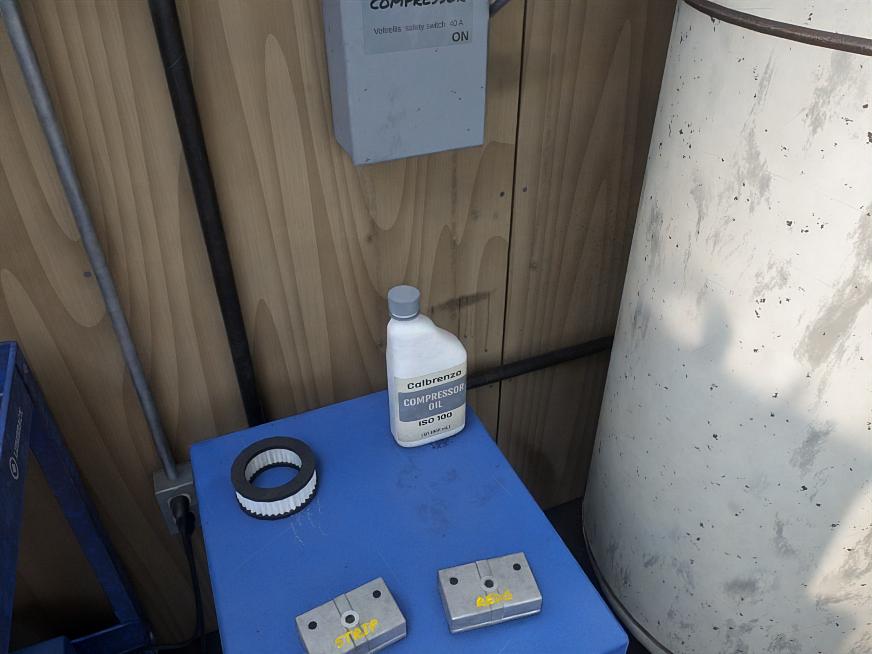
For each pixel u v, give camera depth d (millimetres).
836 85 545
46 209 782
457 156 958
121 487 1043
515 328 1194
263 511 818
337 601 701
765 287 662
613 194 1113
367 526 815
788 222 619
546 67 937
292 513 828
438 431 916
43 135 739
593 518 1131
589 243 1152
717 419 771
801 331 652
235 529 813
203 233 845
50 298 840
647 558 972
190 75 741
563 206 1085
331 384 1096
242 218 882
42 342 867
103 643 1136
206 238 844
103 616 1180
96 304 868
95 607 1160
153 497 1079
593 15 922
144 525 1103
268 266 935
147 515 1094
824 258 607
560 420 1393
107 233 824
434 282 1066
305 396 1089
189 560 986
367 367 1107
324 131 862
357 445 926
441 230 1017
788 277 638
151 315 906
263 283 946
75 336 880
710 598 900
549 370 1293
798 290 637
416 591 743
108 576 1061
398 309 793
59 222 795
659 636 1014
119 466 1020
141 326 909
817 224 599
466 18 755
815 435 693
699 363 766
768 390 705
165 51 712
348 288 1007
